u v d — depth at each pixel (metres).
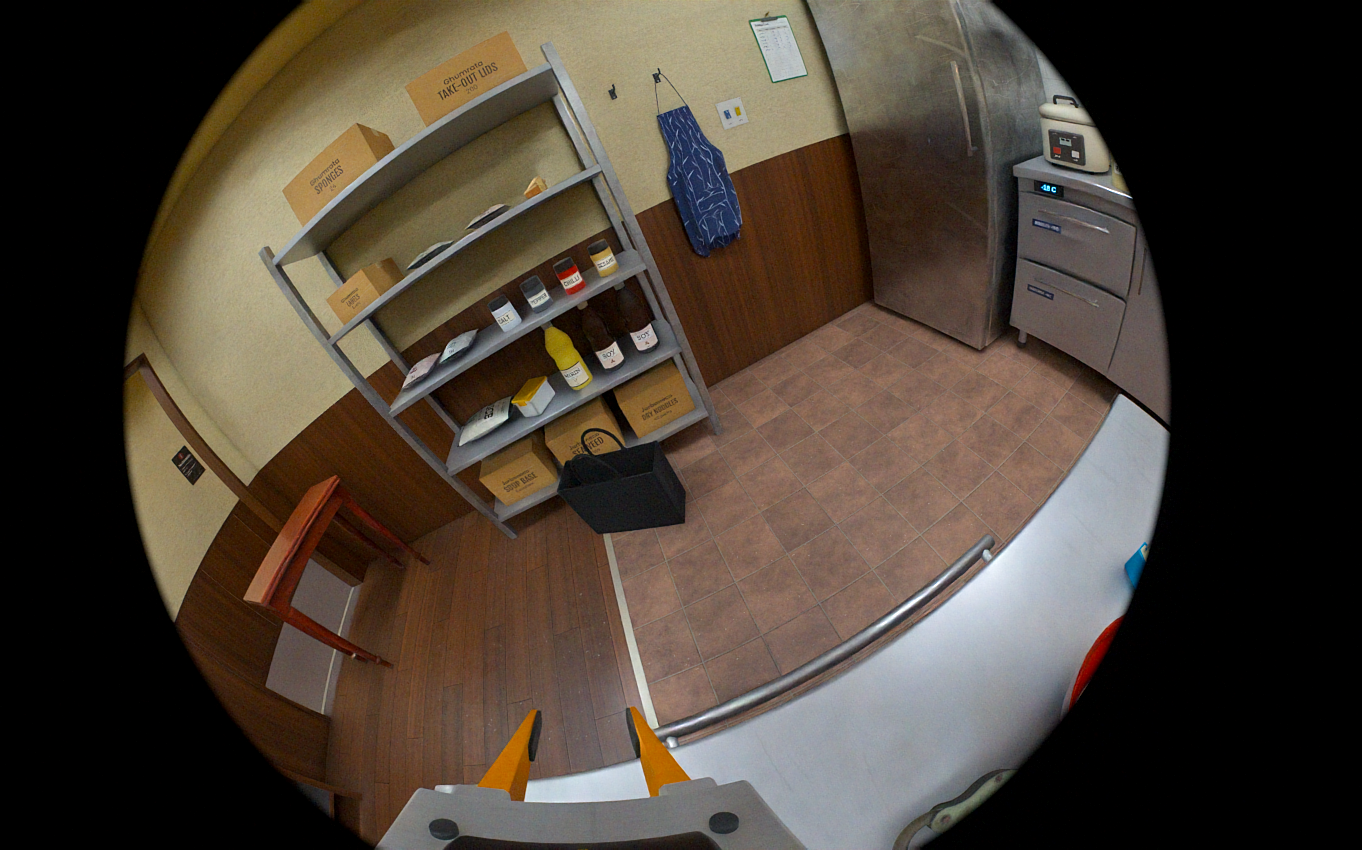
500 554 1.619
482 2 0.817
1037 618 0.150
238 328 1.096
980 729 0.121
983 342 1.223
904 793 0.116
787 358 1.871
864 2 0.743
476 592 1.479
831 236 1.682
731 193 1.413
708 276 1.641
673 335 1.467
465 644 1.264
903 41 0.750
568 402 1.400
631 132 1.242
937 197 1.086
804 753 0.172
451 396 1.606
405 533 1.945
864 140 1.262
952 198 1.020
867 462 1.203
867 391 1.453
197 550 1.324
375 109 0.920
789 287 1.776
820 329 1.941
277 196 0.925
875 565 0.924
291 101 0.748
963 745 0.120
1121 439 0.176
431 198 1.171
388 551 1.985
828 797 0.139
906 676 0.181
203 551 1.378
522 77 0.789
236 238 0.916
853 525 1.055
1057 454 0.797
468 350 1.308
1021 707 0.112
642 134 1.255
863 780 0.138
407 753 0.881
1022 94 0.650
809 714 0.193
